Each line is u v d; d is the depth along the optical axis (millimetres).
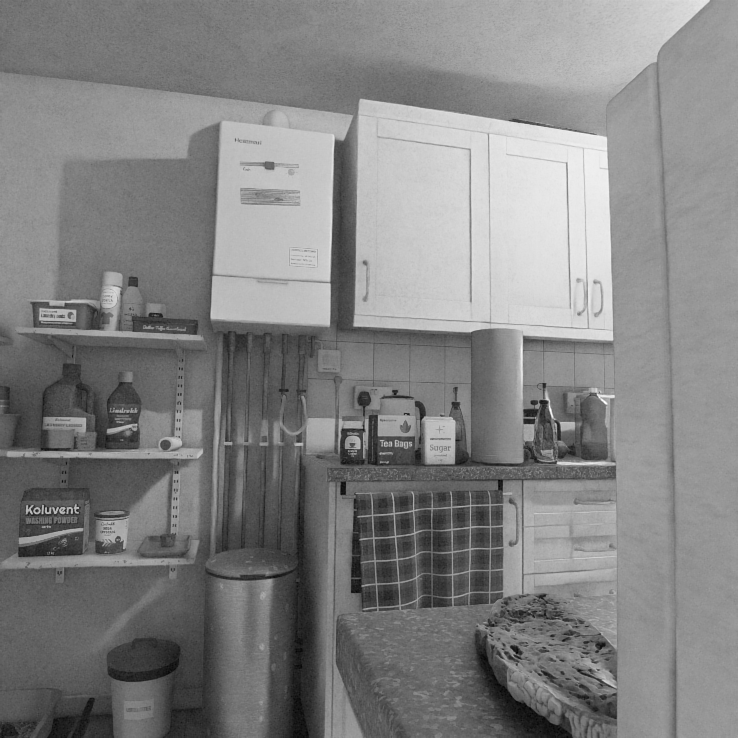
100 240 2048
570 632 314
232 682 1617
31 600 1899
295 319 1886
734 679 145
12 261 1973
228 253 1853
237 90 2143
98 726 1833
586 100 2165
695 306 164
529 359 2395
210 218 2147
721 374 154
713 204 158
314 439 2159
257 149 1903
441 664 305
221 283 1840
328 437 2171
